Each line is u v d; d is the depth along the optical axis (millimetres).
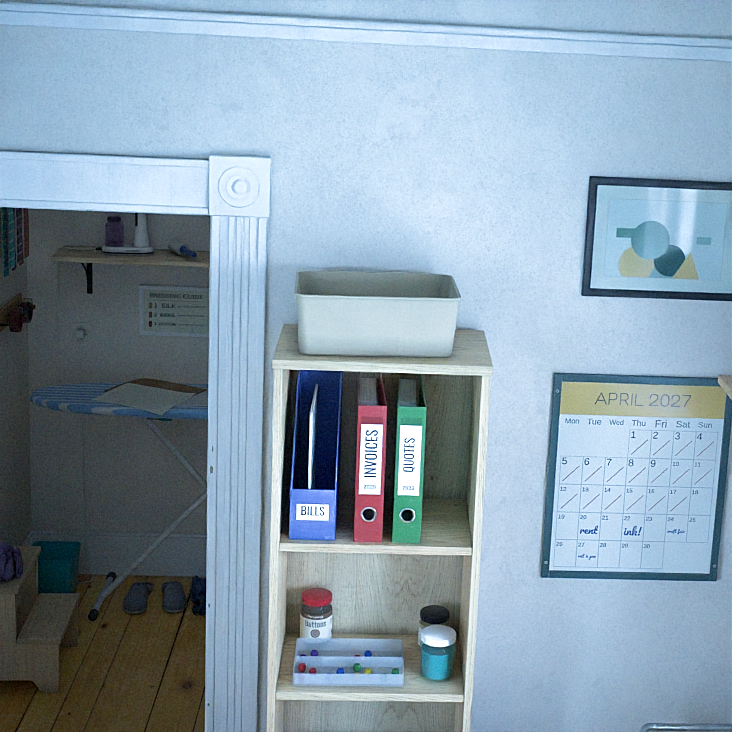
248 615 3144
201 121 2911
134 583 5523
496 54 2922
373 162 2954
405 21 2894
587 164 2986
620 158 2988
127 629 5289
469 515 2965
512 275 3029
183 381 5604
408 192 2973
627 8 2919
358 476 2806
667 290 3050
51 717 4653
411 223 2988
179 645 5188
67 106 2885
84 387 5401
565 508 3148
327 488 3052
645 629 3236
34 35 2849
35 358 5542
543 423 3108
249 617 3145
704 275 3048
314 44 2892
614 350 3082
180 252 5369
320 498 2816
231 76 2894
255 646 3155
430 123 2944
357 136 2940
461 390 3045
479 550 2838
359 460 2799
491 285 3031
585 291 3031
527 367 3077
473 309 3040
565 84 2945
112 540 5714
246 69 2893
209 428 3036
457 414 3056
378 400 3037
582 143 2976
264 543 3126
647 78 2955
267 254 2982
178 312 5530
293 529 2827
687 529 3179
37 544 5471
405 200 2977
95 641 5183
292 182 2952
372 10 2885
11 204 2900
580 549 3172
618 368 3092
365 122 2934
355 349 2759
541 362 3077
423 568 3131
